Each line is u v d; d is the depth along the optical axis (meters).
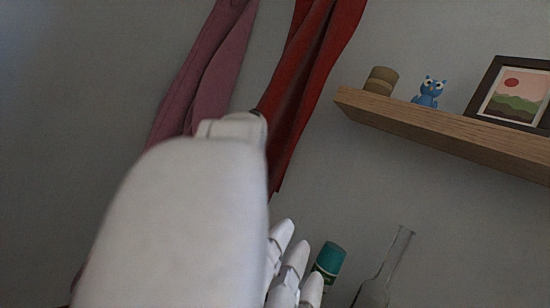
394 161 0.508
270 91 0.563
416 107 0.396
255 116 0.067
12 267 0.820
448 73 0.492
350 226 0.524
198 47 0.717
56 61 0.713
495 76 0.387
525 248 0.379
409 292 0.444
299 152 0.633
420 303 0.432
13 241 0.796
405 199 0.481
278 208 0.628
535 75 0.366
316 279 0.155
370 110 0.436
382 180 0.511
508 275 0.382
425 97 0.439
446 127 0.368
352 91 0.462
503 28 0.460
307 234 0.571
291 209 0.608
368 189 0.522
